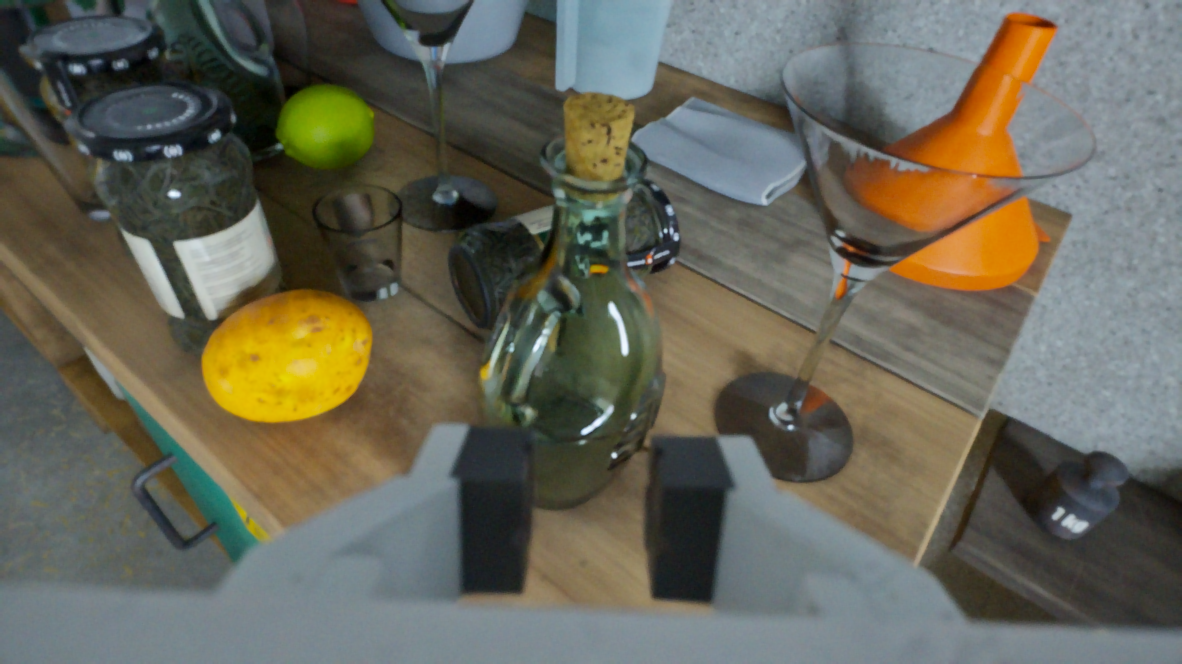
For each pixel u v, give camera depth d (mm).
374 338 392
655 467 92
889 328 437
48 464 1262
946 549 862
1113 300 589
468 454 86
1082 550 591
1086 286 597
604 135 210
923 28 572
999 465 654
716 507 82
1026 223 479
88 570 1122
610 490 329
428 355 386
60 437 1308
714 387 386
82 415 1349
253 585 59
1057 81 532
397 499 74
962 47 561
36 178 483
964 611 899
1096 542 598
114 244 436
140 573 1126
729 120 616
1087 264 587
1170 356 584
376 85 640
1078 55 516
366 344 328
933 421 381
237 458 325
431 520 77
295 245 450
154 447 1077
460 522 82
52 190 474
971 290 475
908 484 347
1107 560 586
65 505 1204
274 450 330
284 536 66
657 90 686
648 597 291
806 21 630
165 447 594
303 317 308
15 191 470
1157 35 481
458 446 88
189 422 338
